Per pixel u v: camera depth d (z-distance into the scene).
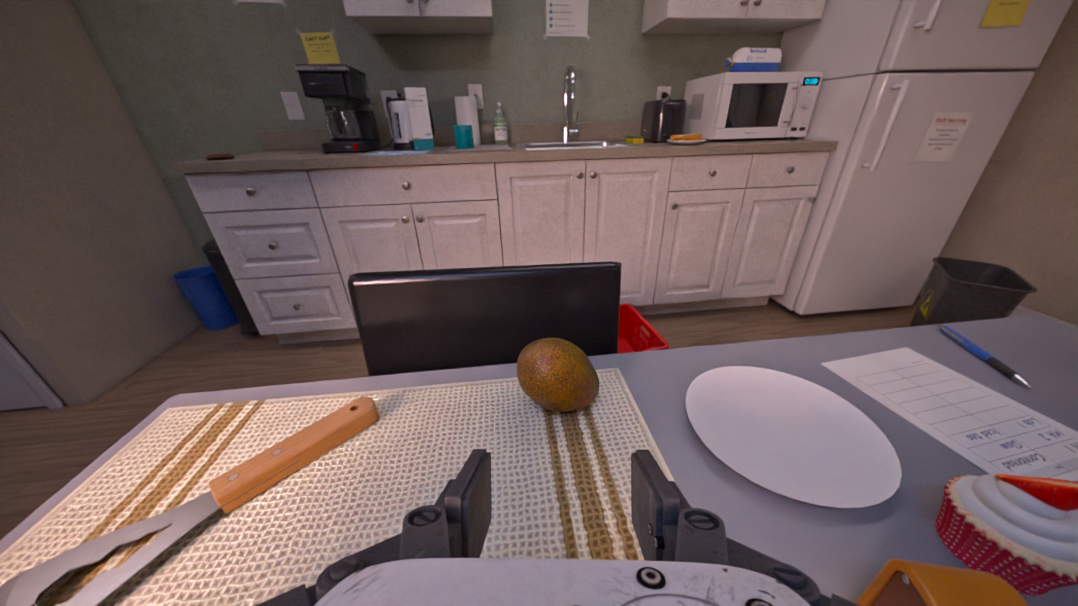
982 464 0.314
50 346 1.391
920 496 0.291
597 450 0.335
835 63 1.636
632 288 1.874
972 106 1.527
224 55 1.697
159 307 1.833
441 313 0.529
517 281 0.520
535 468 0.319
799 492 0.287
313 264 1.608
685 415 0.375
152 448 0.348
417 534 0.095
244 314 1.924
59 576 0.239
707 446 0.323
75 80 1.542
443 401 0.399
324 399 0.406
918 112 1.510
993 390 0.397
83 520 0.285
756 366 0.446
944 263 1.756
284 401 0.404
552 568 0.073
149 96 1.733
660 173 1.611
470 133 1.535
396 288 0.511
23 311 1.321
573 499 0.292
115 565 0.255
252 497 0.297
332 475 0.317
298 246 1.564
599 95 1.972
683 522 0.099
